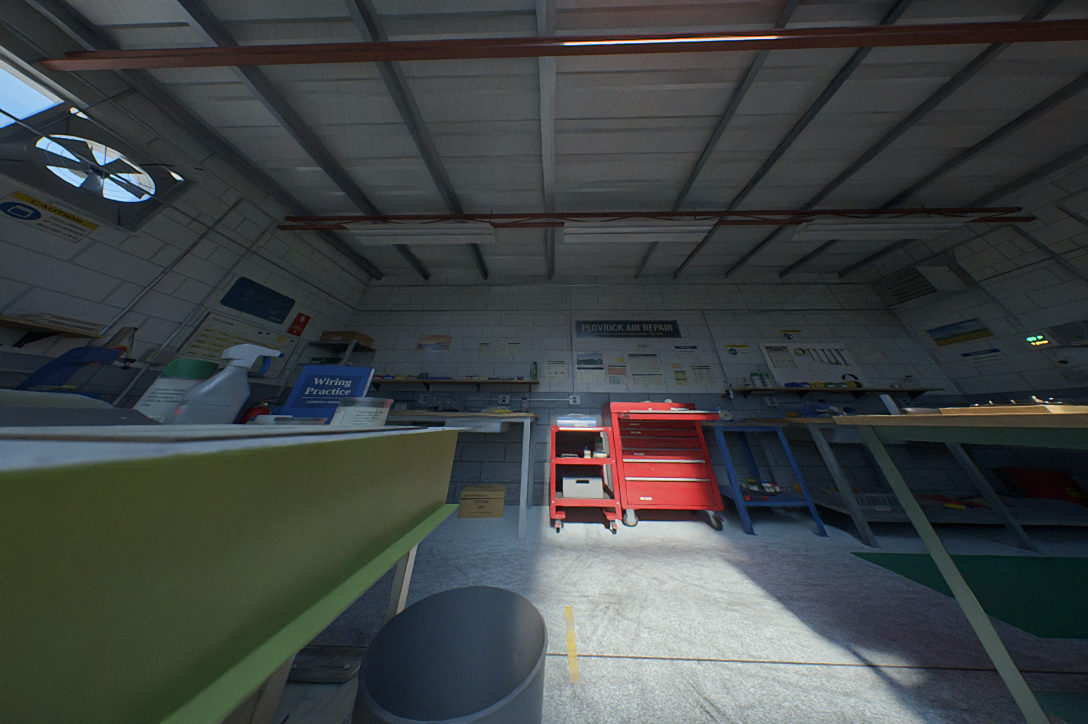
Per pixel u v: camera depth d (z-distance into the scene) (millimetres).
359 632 872
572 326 3087
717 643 842
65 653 76
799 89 1537
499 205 2390
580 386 2704
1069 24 1202
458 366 2857
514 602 563
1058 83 1499
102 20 1296
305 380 786
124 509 87
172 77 1511
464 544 1493
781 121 1718
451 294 3387
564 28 1319
